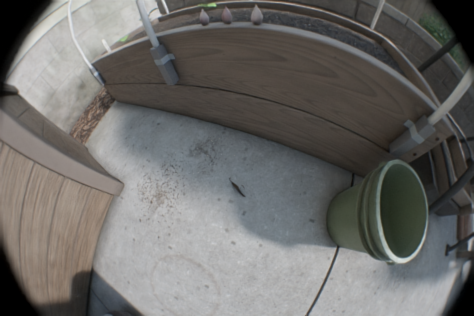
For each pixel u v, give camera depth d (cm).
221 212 34.8
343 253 27.8
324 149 33.2
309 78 19.1
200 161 40.4
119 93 48.7
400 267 21.3
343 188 34.3
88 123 58.2
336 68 15.2
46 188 12.9
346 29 26.8
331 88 18.6
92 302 20.7
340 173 36.0
